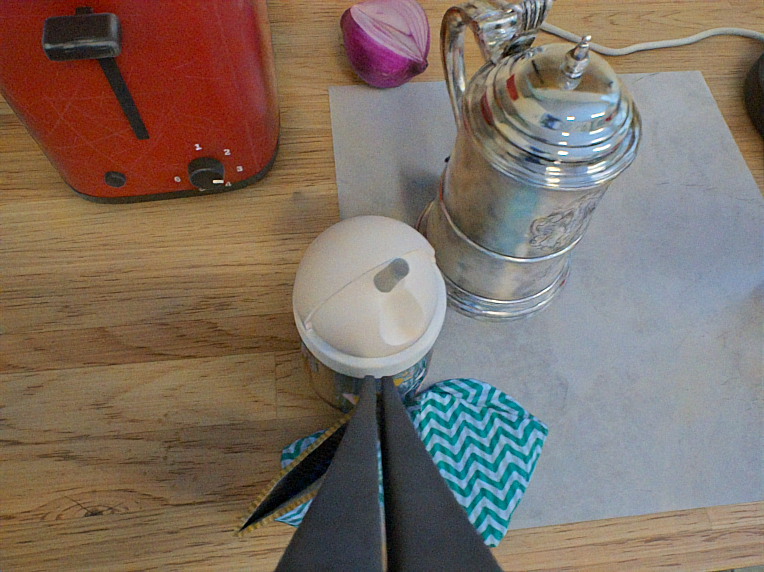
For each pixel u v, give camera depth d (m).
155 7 0.273
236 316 0.370
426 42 0.431
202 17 0.285
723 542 0.322
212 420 0.339
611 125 0.256
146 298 0.373
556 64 0.256
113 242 0.391
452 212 0.325
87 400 0.341
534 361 0.365
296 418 0.342
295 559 0.117
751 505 0.332
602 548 0.318
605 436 0.346
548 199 0.272
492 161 0.264
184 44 0.293
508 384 0.357
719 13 0.533
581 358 0.368
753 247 0.414
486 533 0.309
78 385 0.345
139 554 0.305
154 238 0.394
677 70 0.495
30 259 0.382
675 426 0.350
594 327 0.378
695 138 0.459
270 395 0.348
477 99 0.278
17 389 0.342
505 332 0.374
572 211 0.284
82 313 0.366
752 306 0.391
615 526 0.323
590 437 0.345
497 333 0.373
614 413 0.352
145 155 0.356
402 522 0.130
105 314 0.366
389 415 0.174
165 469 0.325
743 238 0.417
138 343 0.359
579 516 0.324
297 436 0.337
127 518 0.313
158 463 0.327
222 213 0.406
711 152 0.453
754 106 0.466
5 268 0.378
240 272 0.385
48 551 0.304
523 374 0.361
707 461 0.342
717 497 0.332
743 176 0.444
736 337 0.380
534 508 0.325
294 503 0.194
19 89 0.302
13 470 0.321
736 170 0.446
